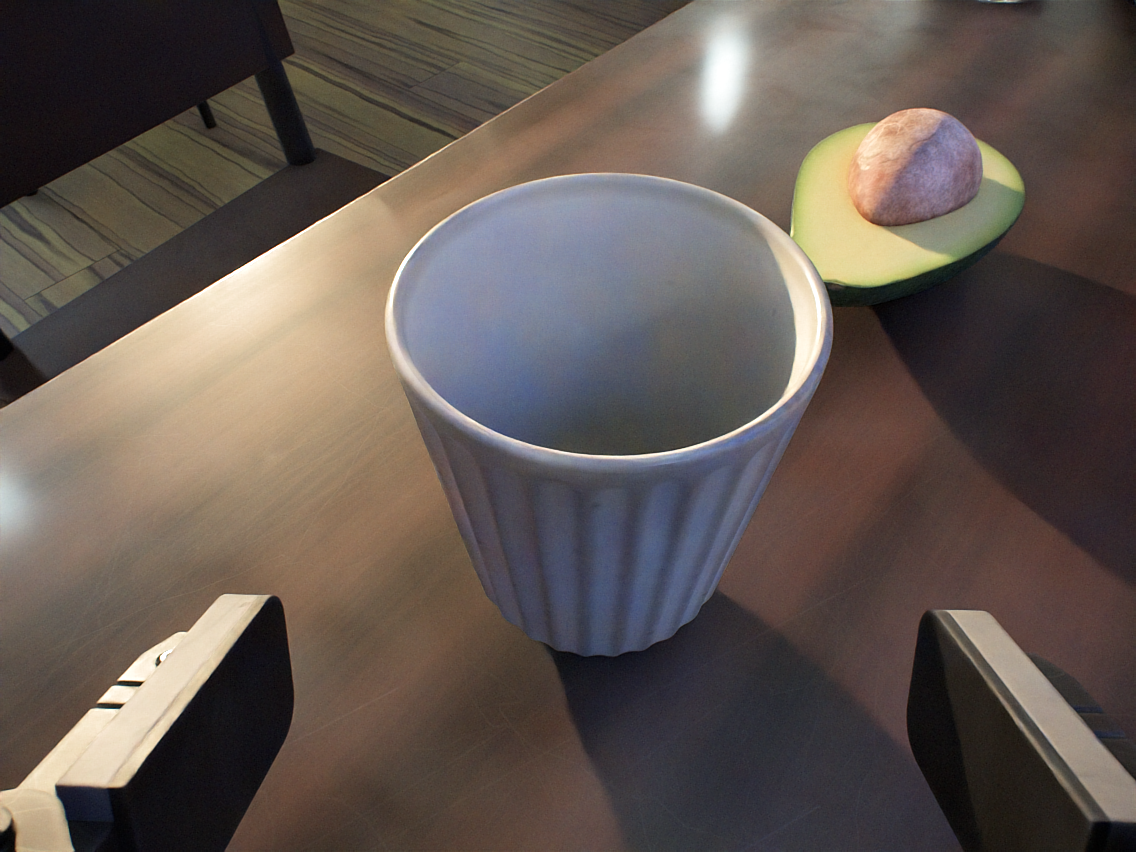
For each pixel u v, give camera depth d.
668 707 0.182
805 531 0.212
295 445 0.235
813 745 0.176
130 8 0.666
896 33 0.410
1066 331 0.262
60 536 0.215
